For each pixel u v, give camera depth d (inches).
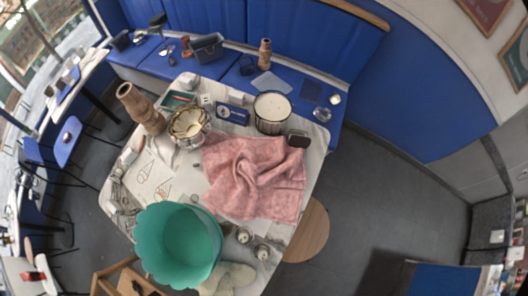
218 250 13.01
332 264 36.64
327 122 32.66
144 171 16.79
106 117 52.17
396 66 26.93
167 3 33.01
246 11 30.96
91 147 46.61
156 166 17.14
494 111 11.17
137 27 45.92
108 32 40.67
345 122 52.07
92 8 28.11
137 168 16.87
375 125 45.99
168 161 17.47
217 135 18.69
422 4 12.55
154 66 38.06
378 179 46.75
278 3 25.93
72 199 37.19
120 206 14.71
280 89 35.25
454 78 17.75
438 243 34.83
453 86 19.16
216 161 16.78
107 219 37.30
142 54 40.71
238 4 29.16
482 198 28.32
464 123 22.00
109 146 47.37
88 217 36.05
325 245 39.03
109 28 39.82
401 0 14.91
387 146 49.82
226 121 19.69
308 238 24.58
